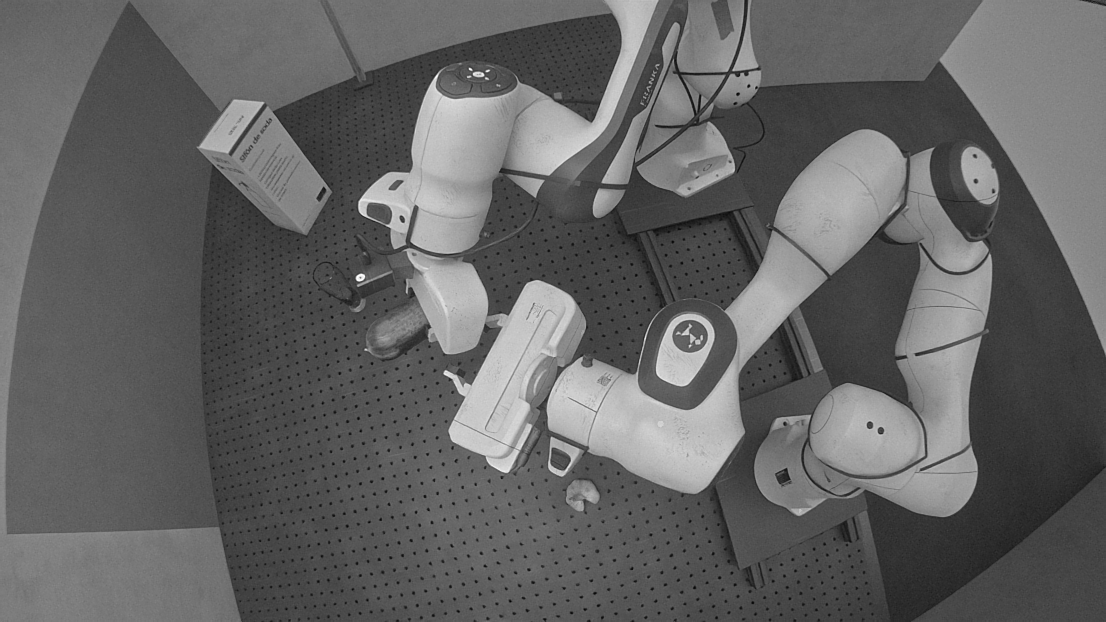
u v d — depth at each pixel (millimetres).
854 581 736
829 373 1666
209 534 921
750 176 1929
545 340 505
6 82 472
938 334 421
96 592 531
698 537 790
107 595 553
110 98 784
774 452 737
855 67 1986
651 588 779
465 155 380
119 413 741
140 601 625
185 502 875
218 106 1339
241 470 857
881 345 1684
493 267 955
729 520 761
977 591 1249
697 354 412
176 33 995
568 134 411
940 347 414
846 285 1765
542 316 517
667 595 762
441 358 907
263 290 973
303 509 832
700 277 929
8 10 448
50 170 603
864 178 409
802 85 2098
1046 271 1736
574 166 406
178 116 1098
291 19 1154
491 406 498
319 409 889
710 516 799
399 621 766
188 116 1155
